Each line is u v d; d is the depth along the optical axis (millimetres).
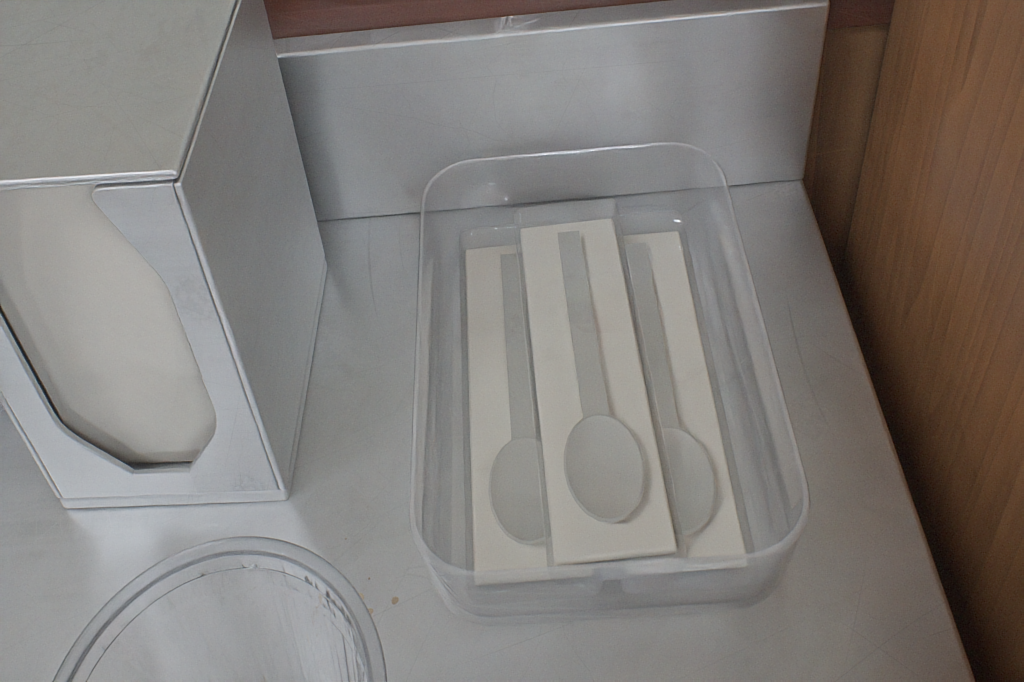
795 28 485
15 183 331
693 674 373
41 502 453
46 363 410
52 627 411
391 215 558
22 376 392
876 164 533
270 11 494
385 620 399
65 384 418
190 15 389
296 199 475
